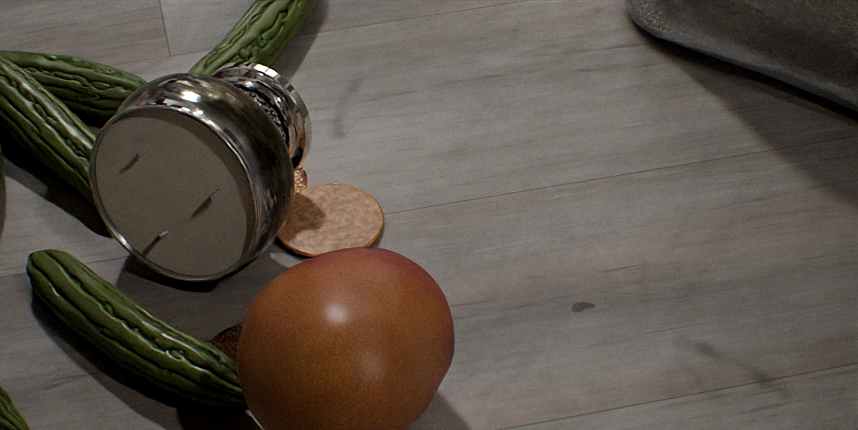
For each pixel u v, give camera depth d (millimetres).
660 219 1397
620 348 1314
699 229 1388
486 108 1485
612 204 1409
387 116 1482
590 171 1433
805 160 1433
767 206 1402
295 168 1408
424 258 1379
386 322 1181
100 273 1380
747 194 1411
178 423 1283
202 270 1352
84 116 1495
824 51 1441
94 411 1292
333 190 1420
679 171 1430
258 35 1498
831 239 1376
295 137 1396
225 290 1364
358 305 1183
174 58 1539
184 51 1544
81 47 1553
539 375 1300
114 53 1546
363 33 1551
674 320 1330
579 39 1536
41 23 1576
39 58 1486
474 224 1400
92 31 1566
